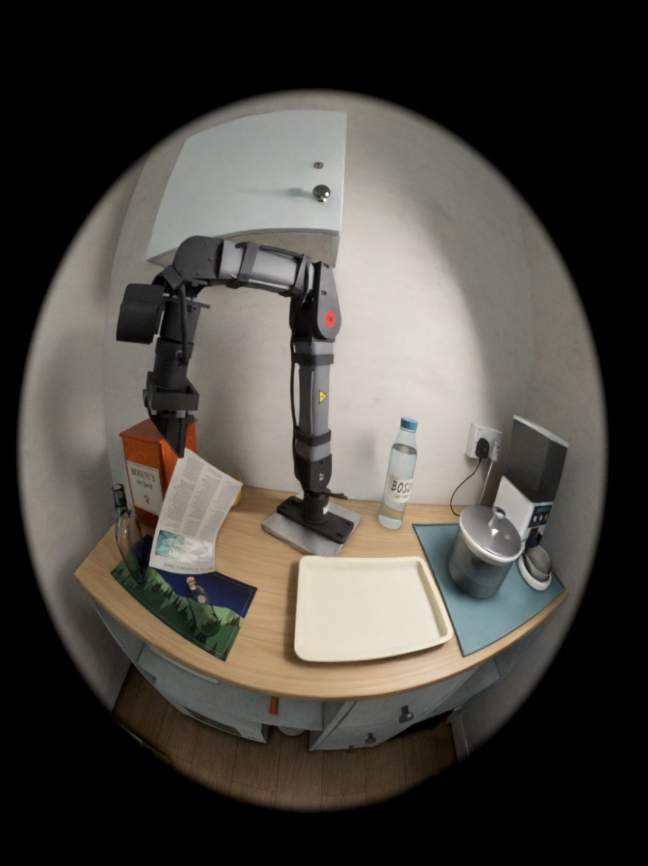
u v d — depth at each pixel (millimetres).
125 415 660
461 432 631
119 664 515
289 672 256
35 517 238
